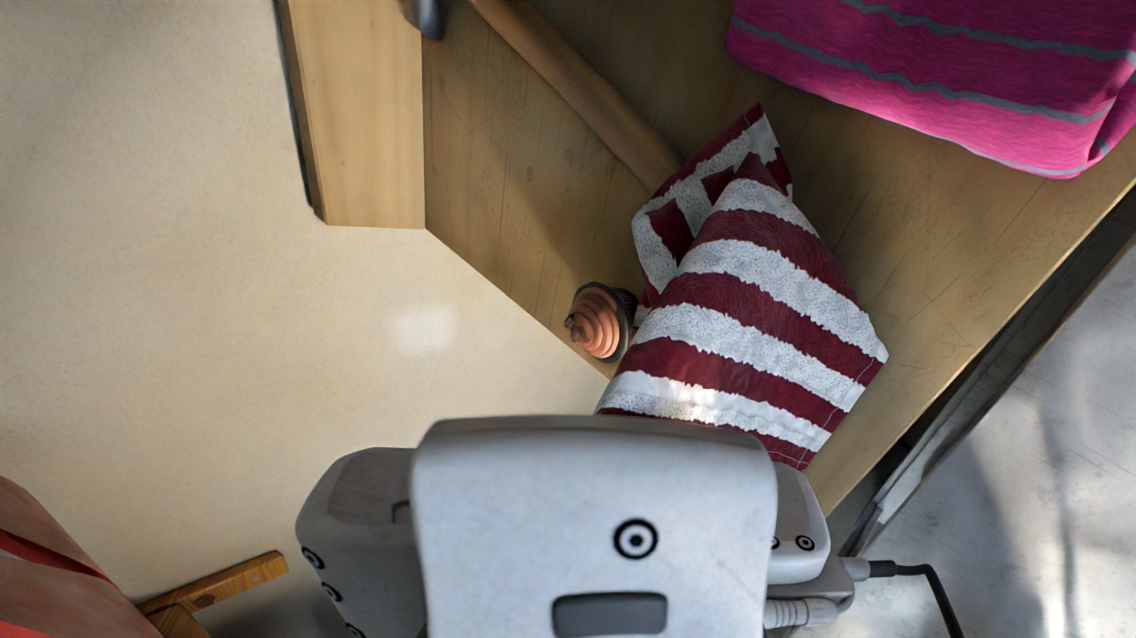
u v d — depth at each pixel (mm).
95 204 334
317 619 824
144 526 502
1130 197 691
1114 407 358
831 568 190
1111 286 328
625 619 84
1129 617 423
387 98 399
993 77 223
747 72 287
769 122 293
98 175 327
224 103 349
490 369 746
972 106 231
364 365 575
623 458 75
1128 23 196
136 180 341
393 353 595
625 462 75
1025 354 845
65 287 349
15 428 378
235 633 700
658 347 249
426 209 482
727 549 85
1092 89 206
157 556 534
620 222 378
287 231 429
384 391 622
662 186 307
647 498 77
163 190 354
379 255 504
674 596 86
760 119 278
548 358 840
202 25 319
